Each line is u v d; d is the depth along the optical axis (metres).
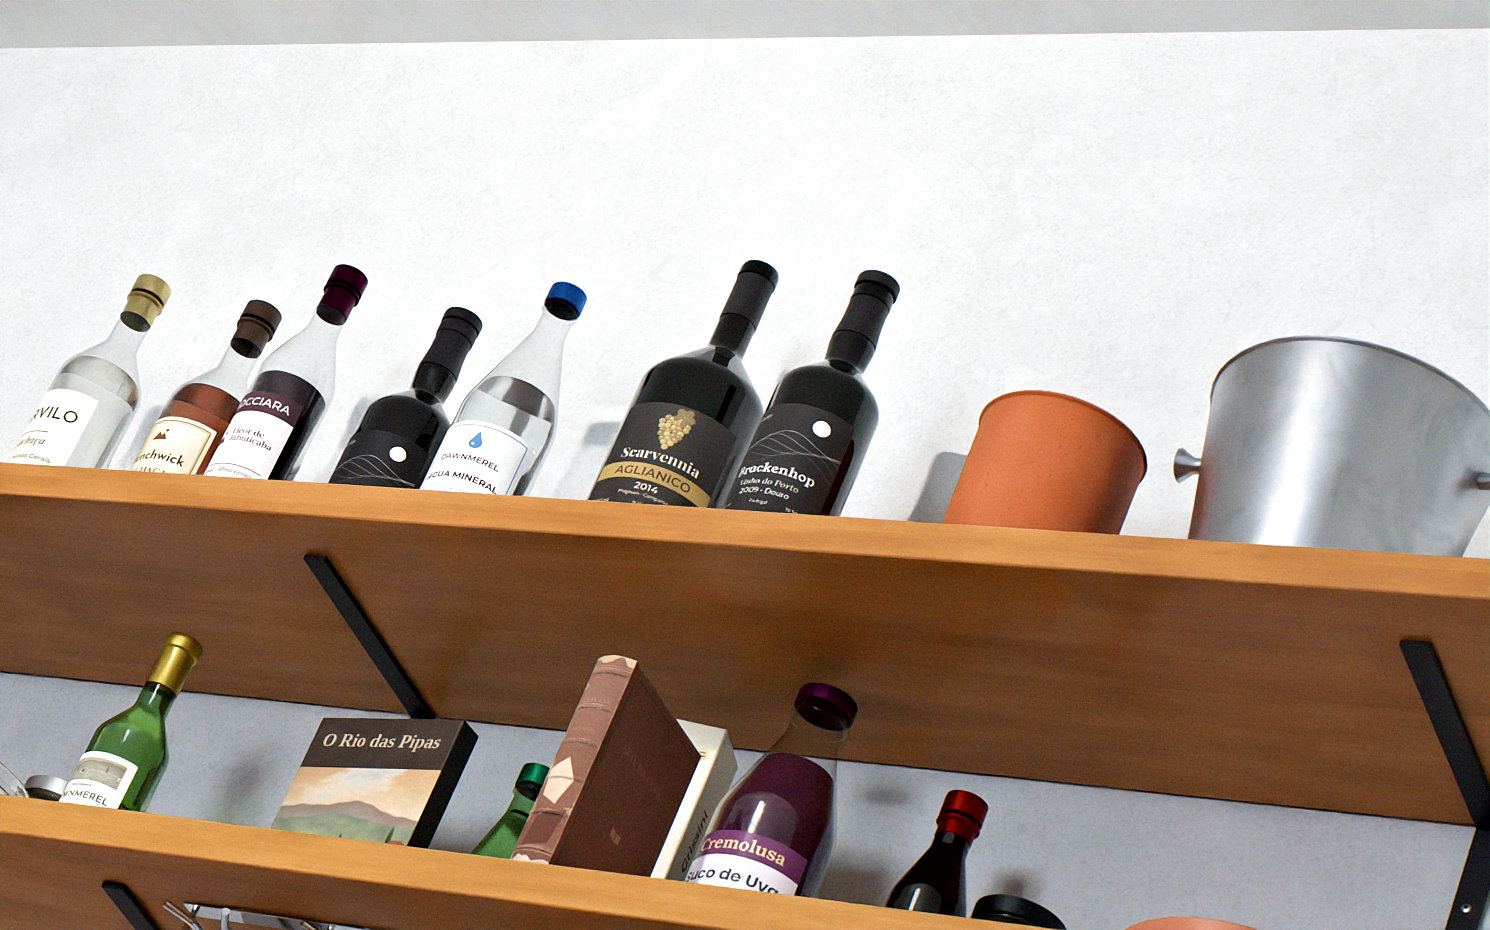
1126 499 2.958
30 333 3.830
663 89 3.643
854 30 3.565
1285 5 3.314
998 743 2.944
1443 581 2.588
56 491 3.258
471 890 2.738
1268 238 3.200
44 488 3.267
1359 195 3.186
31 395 3.770
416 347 3.572
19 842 2.980
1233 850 2.848
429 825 2.996
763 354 3.371
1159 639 2.754
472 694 3.218
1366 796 2.797
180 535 3.216
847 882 2.983
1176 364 3.160
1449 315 3.068
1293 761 2.801
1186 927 2.565
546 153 3.659
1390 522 2.737
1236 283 3.185
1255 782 2.842
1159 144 3.320
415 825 2.986
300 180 3.794
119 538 3.262
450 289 3.600
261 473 3.329
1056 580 2.750
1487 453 2.790
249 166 3.842
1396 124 3.216
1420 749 2.725
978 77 3.468
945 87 3.478
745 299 3.255
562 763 2.777
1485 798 2.729
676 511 2.933
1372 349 2.785
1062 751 2.916
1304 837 2.828
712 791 2.978
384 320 3.614
